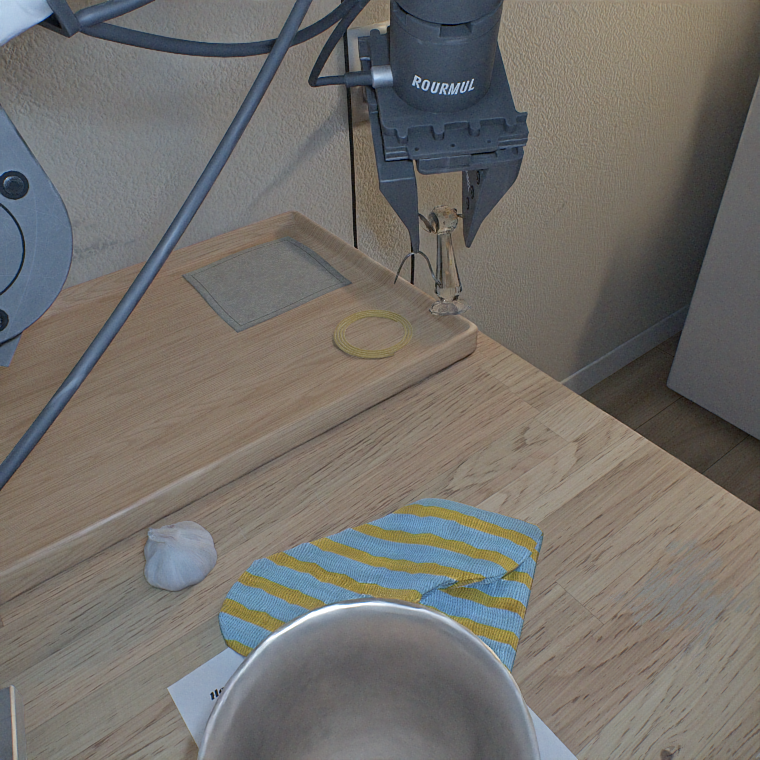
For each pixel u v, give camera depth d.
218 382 0.642
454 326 0.681
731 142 1.574
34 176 0.187
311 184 0.917
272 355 0.671
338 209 0.966
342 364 0.656
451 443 0.579
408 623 0.267
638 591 0.462
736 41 1.378
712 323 1.493
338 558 0.483
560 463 0.557
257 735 0.253
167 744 0.397
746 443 1.575
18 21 0.182
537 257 1.326
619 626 0.444
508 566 0.459
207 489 0.537
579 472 0.548
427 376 0.644
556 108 1.144
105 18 0.197
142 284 0.211
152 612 0.464
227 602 0.459
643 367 1.802
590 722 0.398
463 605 0.451
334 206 0.959
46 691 0.424
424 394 0.629
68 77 0.676
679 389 1.642
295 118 0.853
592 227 1.392
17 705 0.406
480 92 0.368
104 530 0.493
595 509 0.519
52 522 0.518
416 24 0.324
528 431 0.587
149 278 0.212
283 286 0.769
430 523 0.490
